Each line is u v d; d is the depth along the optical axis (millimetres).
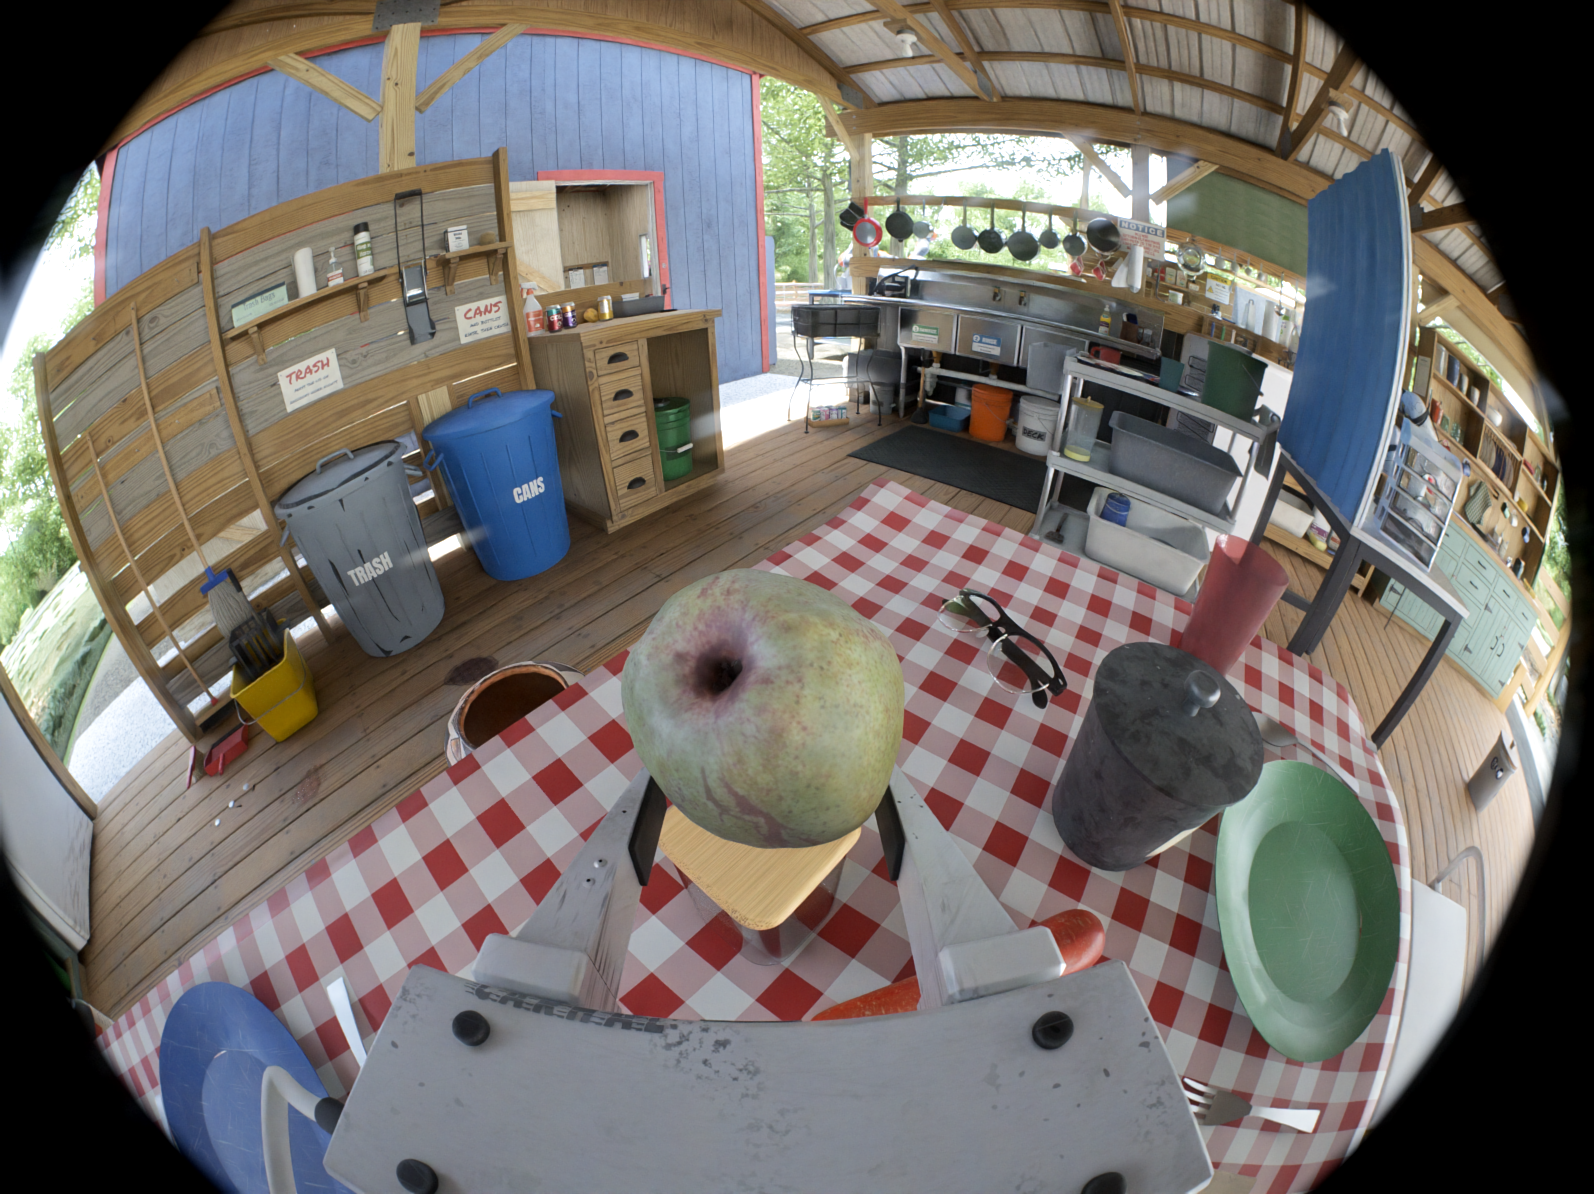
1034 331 2514
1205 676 188
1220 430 1604
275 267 867
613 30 1239
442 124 1643
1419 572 424
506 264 1595
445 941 204
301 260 891
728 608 109
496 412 1493
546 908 84
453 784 284
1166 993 154
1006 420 3069
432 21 637
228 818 836
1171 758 178
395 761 1142
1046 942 66
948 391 3823
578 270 5233
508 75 1696
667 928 230
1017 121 2030
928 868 93
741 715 95
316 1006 139
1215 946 164
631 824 112
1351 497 578
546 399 1623
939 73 2134
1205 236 1775
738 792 94
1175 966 165
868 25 1729
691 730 98
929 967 77
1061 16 1012
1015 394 3251
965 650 402
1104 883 224
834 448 2967
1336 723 257
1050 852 249
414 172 1095
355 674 1429
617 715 347
